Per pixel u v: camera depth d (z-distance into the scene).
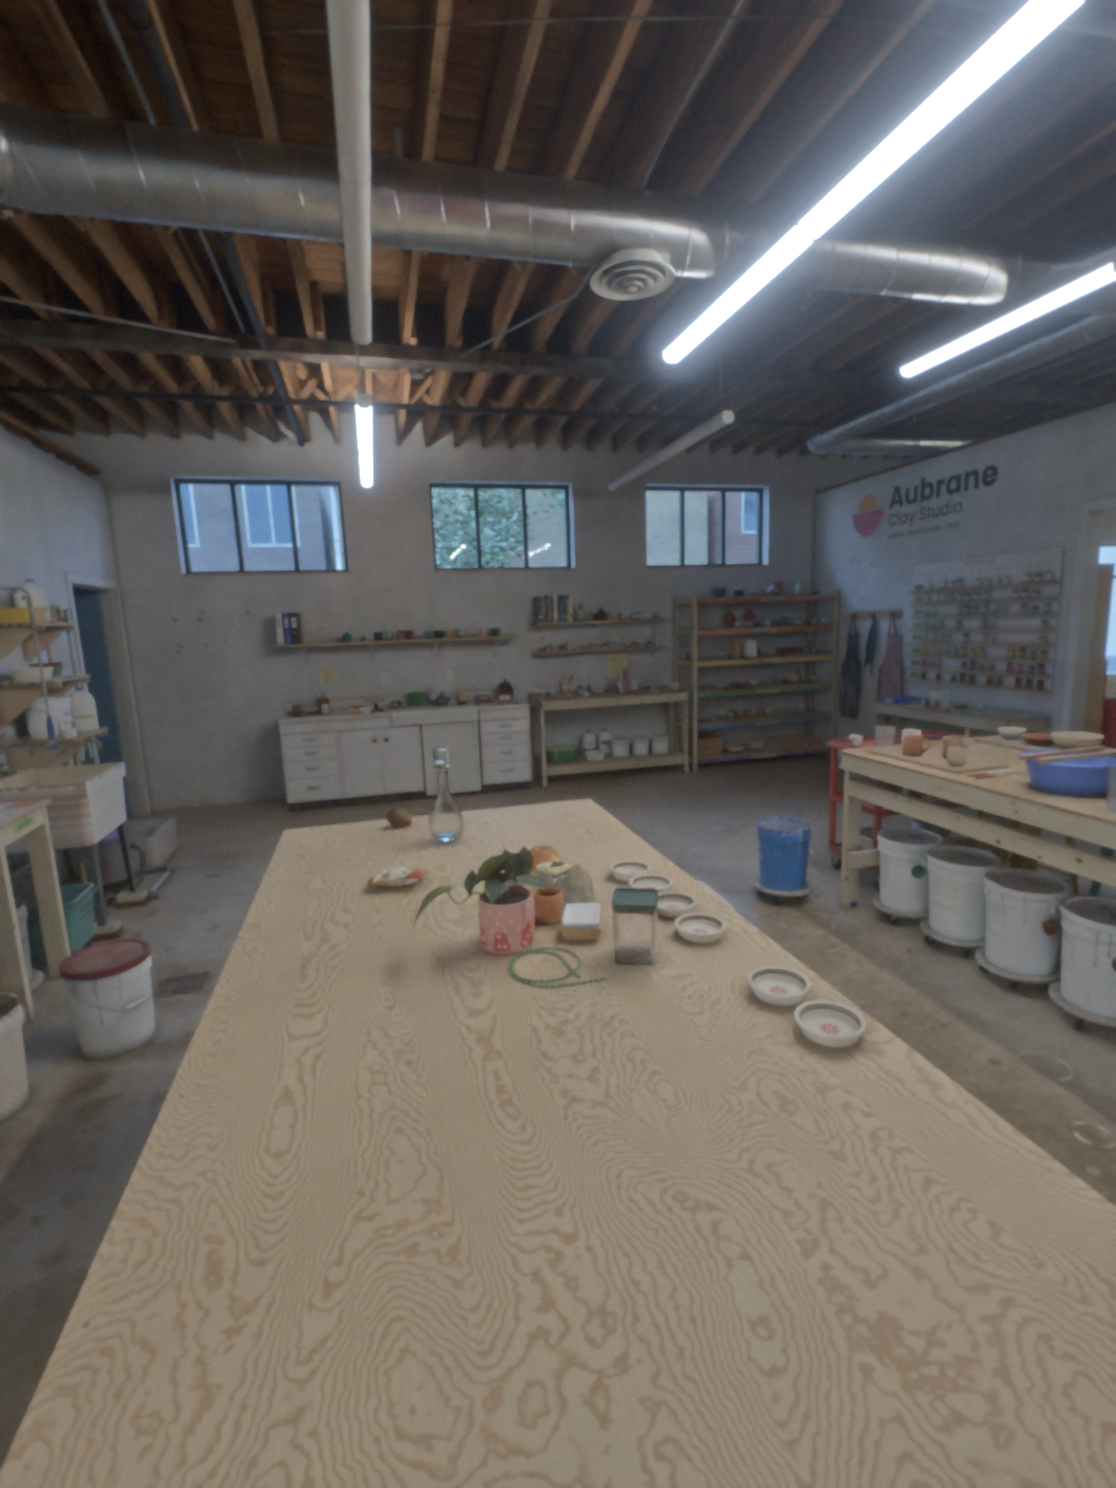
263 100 2.363
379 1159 0.999
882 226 2.866
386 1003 1.413
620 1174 0.956
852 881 3.980
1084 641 5.222
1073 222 3.365
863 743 4.428
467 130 2.941
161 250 3.776
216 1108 1.119
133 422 5.983
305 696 6.967
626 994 1.414
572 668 7.639
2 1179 2.208
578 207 2.540
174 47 2.280
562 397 6.140
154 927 4.075
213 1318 0.777
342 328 4.381
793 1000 1.341
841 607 7.775
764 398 6.069
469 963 1.568
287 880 2.136
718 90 2.690
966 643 6.101
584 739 7.590
